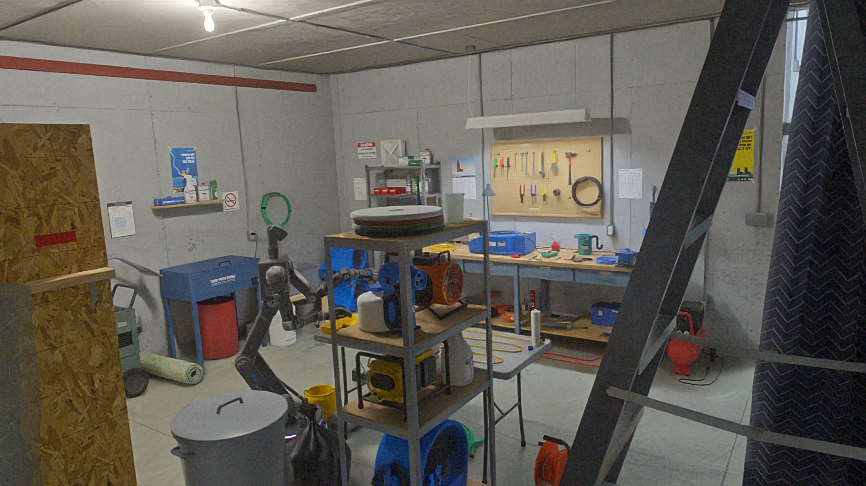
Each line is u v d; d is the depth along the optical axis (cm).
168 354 572.8
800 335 169.6
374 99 703.7
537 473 317.6
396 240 242.7
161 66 553.0
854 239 158.7
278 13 409.2
